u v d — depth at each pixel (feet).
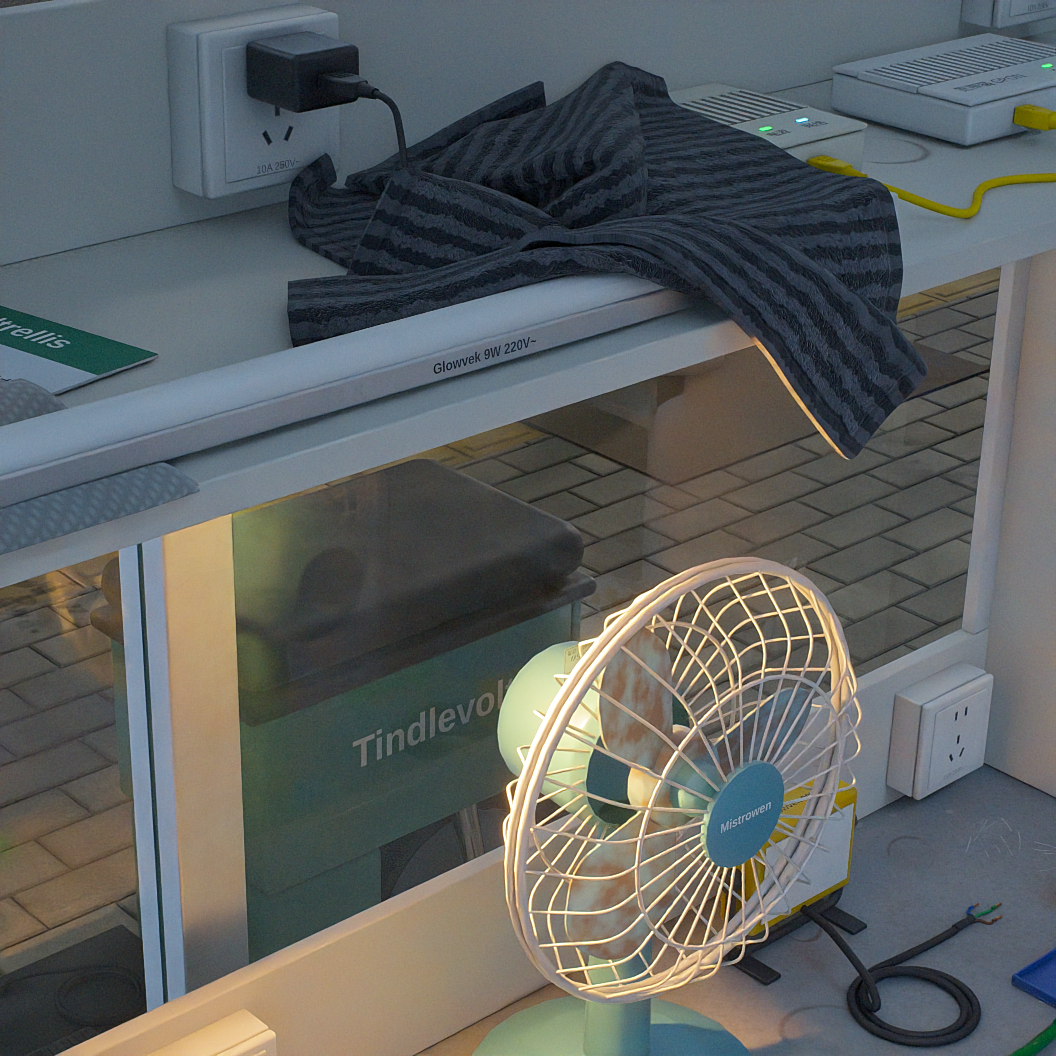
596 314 3.488
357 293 3.561
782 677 4.397
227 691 4.631
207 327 3.534
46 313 3.579
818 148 4.219
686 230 3.569
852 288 3.778
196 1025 4.669
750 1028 5.292
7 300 3.631
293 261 3.832
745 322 3.562
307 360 3.148
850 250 3.782
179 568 4.442
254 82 3.818
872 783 6.102
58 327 3.496
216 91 3.816
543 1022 5.113
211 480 3.011
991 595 6.200
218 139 3.851
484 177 3.985
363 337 3.218
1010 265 5.777
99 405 2.955
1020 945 5.610
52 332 3.475
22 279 3.724
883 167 4.424
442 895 5.059
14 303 3.618
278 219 4.042
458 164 4.051
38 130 3.742
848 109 4.726
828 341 3.679
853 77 4.701
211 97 3.814
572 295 3.450
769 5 4.837
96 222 3.877
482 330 3.340
